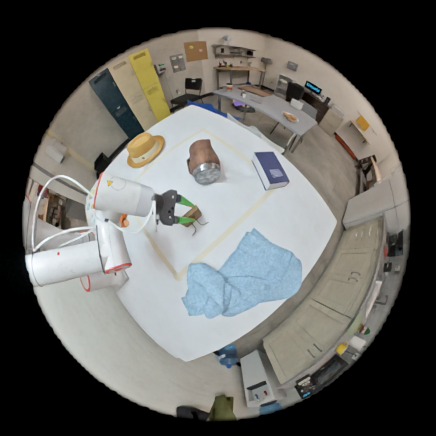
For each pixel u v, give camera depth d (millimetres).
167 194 312
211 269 416
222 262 466
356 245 754
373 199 568
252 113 1687
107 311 493
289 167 530
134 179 558
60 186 483
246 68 1021
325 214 478
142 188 232
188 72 1007
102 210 179
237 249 457
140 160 562
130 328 554
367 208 679
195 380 403
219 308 368
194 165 421
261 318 411
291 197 501
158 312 431
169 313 430
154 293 449
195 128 606
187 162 530
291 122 723
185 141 585
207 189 522
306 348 435
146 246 489
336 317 450
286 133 1565
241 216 494
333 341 266
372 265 370
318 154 1477
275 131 1571
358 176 1390
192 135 592
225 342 392
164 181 541
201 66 944
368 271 395
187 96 1280
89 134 807
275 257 447
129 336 475
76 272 113
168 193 315
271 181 451
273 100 818
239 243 471
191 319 423
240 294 404
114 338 346
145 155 548
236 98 812
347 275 669
